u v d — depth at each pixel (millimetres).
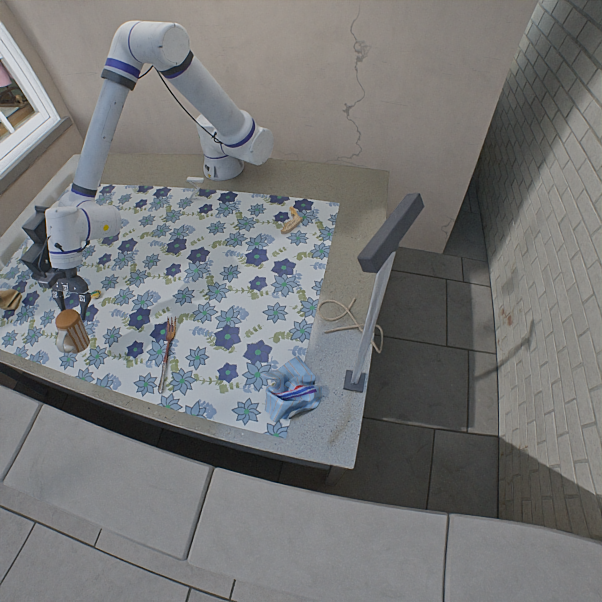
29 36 1664
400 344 2034
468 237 2474
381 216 1425
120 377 1084
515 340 1721
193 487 799
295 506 766
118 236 1457
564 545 660
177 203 1548
